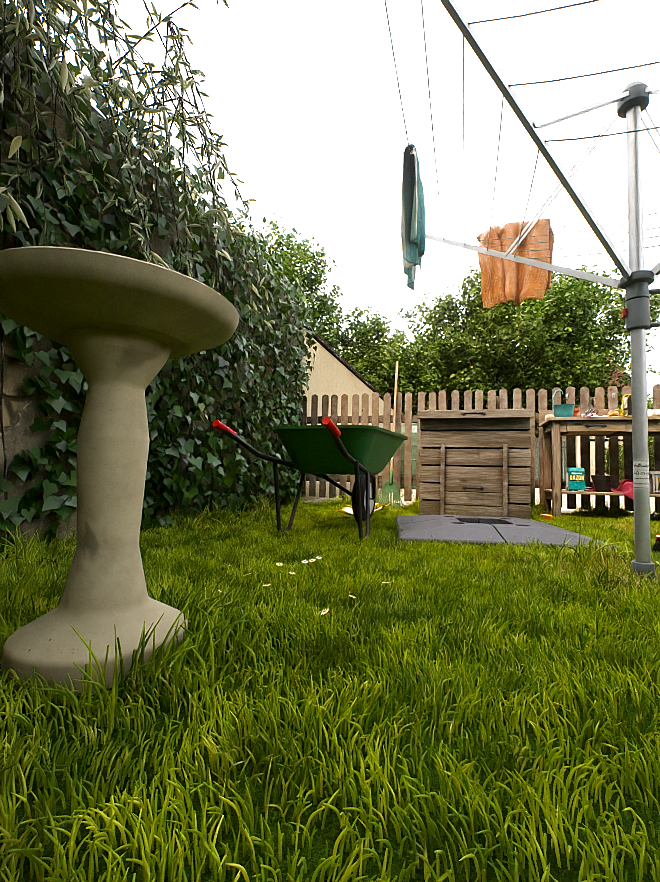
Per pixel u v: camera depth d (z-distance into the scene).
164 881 0.363
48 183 1.854
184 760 0.475
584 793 0.449
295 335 4.314
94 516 0.759
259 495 3.490
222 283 3.169
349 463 2.175
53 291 0.657
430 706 0.645
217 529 2.253
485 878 0.369
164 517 2.489
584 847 0.373
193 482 2.721
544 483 3.736
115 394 0.782
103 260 0.631
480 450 3.197
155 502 2.449
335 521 2.579
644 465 1.463
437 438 3.294
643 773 0.461
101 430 0.764
